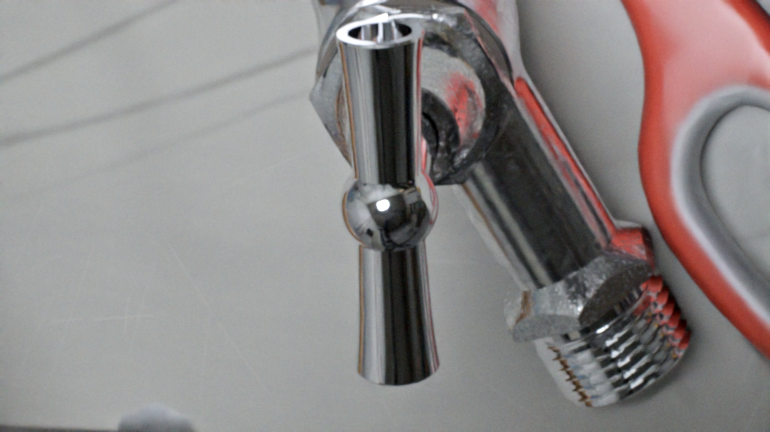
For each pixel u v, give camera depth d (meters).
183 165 0.320
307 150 0.314
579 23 0.300
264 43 0.314
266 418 0.320
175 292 0.323
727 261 0.285
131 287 0.325
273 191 0.316
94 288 0.326
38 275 0.329
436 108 0.235
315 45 0.312
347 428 0.317
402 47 0.208
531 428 0.308
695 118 0.284
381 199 0.213
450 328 0.310
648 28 0.285
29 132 0.327
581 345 0.281
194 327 0.322
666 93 0.285
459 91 0.240
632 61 0.299
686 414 0.301
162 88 0.320
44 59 0.325
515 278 0.282
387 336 0.220
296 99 0.314
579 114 0.302
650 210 0.290
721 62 0.283
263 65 0.315
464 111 0.239
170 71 0.319
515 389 0.308
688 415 0.301
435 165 0.238
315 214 0.315
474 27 0.247
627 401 0.304
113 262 0.325
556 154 0.276
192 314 0.322
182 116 0.319
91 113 0.324
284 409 0.319
